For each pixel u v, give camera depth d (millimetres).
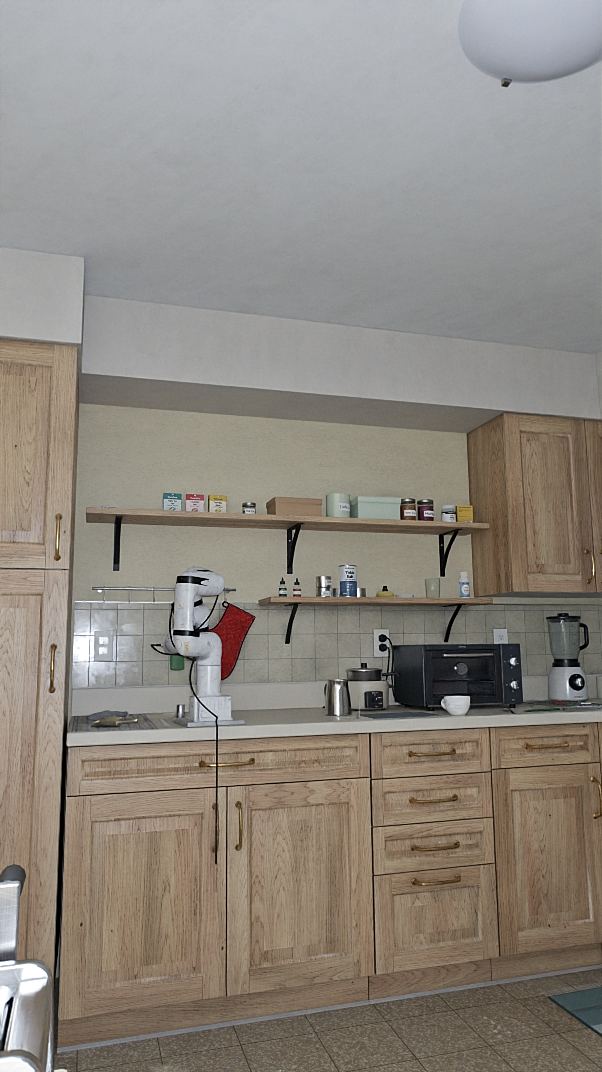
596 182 2103
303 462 3242
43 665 2262
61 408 2392
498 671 2931
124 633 2914
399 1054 2144
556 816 2673
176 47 1614
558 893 2631
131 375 2727
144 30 1569
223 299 2777
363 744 2509
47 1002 600
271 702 3026
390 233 2349
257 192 2130
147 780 2298
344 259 2502
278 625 3093
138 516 2820
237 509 3127
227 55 1638
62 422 2386
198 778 2342
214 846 2322
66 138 1896
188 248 2422
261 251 2446
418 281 2659
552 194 2156
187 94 1751
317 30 1575
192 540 3054
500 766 2639
